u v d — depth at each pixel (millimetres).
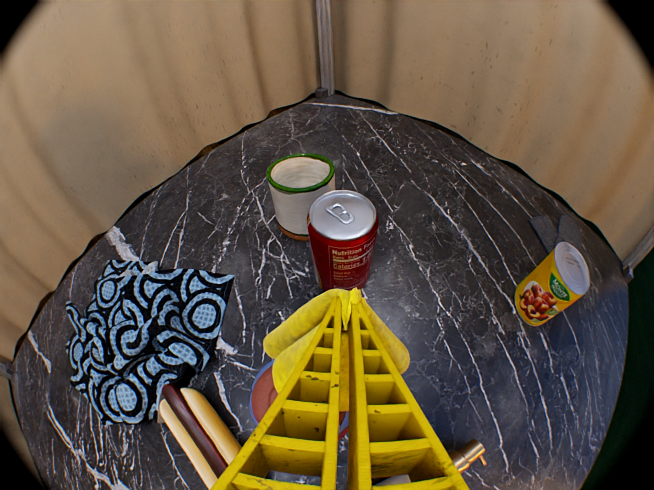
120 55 235
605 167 243
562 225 340
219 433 178
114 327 236
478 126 465
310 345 81
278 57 519
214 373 249
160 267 341
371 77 591
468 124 489
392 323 279
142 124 363
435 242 344
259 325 286
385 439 57
